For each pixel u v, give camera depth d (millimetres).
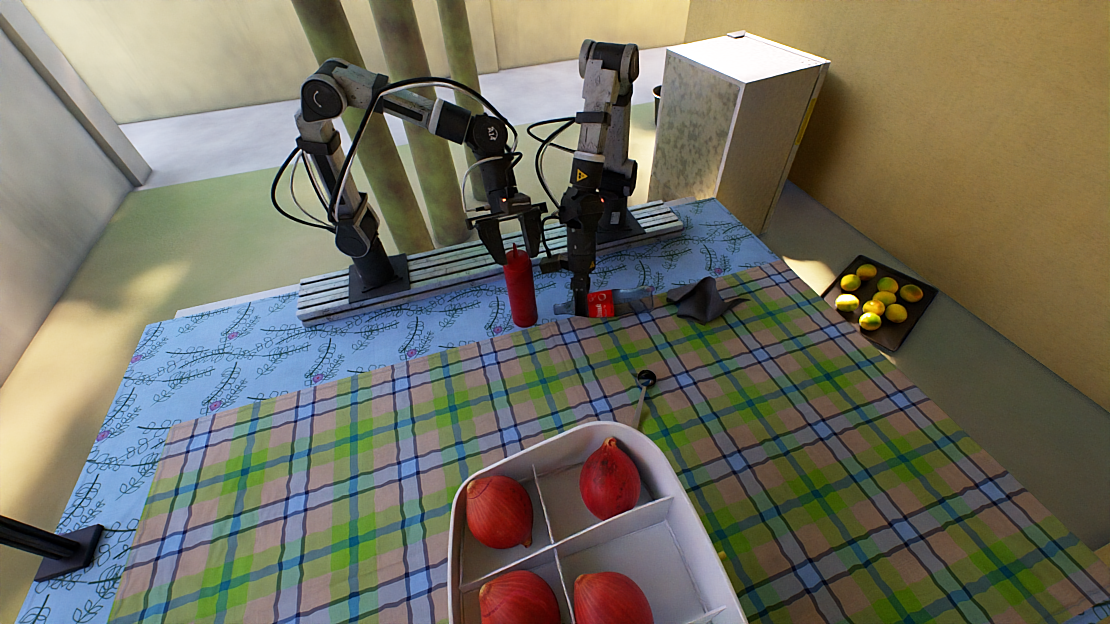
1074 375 1647
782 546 625
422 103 704
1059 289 1623
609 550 486
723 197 1966
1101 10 1354
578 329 917
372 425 772
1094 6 1366
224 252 2339
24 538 574
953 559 609
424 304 979
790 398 792
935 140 1886
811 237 2320
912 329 1842
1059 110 1500
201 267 2257
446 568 615
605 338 898
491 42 4021
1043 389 1652
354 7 3559
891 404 779
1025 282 1716
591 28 4283
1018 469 1445
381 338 912
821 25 2248
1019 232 1693
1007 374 1702
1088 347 1588
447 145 2051
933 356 1769
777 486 684
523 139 3185
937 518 646
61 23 3073
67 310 2059
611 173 983
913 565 605
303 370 860
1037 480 1419
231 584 607
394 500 681
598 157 777
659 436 746
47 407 1692
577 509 517
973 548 618
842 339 883
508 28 4039
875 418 761
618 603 392
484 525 447
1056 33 1459
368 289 944
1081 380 1631
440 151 2012
